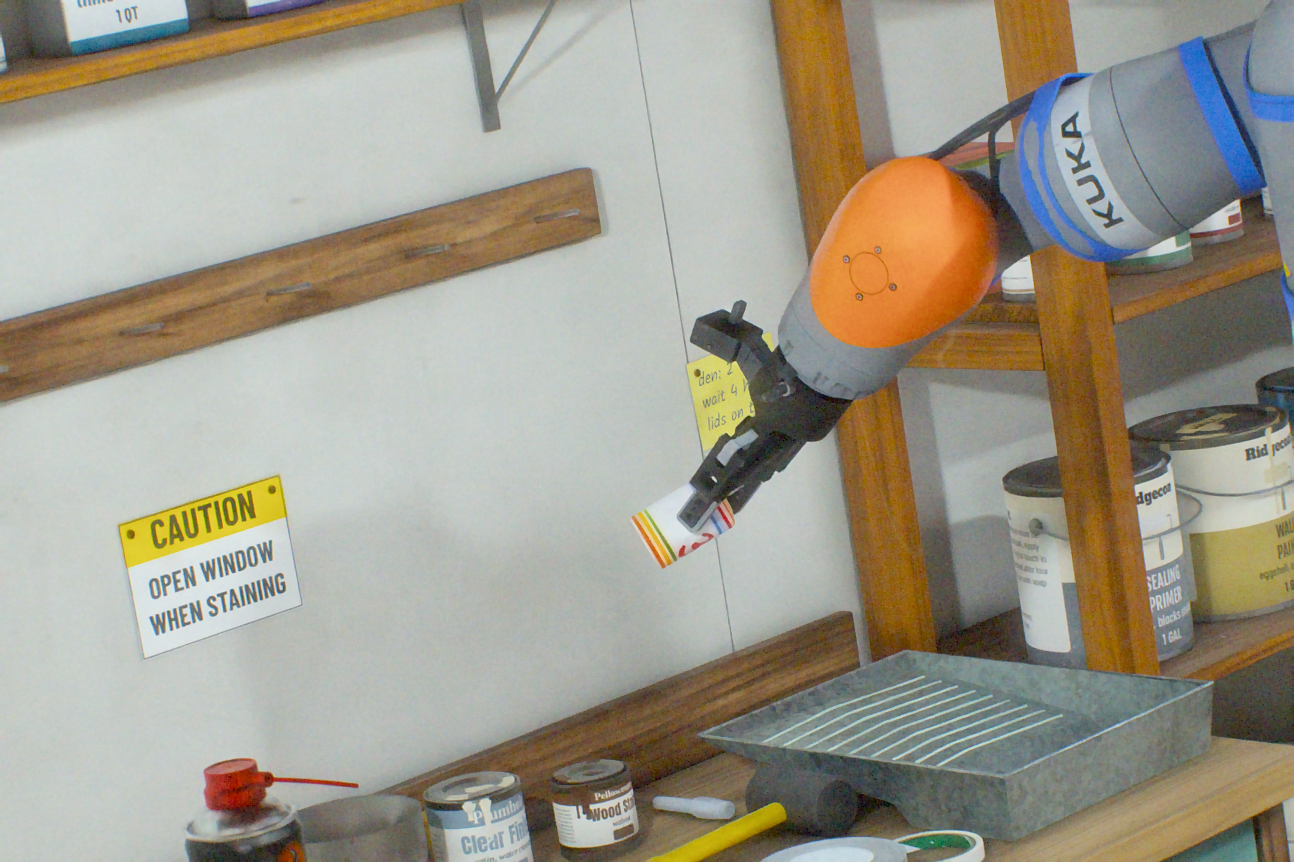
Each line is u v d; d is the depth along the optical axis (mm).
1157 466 3833
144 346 3332
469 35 3586
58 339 3271
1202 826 3429
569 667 3709
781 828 3523
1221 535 3925
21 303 3268
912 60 3997
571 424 3697
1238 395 4384
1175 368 4306
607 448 3730
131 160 3338
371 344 3527
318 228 3480
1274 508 3936
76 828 3329
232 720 3438
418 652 3581
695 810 3610
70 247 3299
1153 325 4277
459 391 3601
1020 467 3918
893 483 3905
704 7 3792
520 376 3651
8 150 3253
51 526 3298
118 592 3349
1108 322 3670
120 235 3334
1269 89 2694
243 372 3430
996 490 4113
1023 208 2984
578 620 3714
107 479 3336
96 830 3344
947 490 4061
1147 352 4272
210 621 3416
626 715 3731
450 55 3576
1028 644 3885
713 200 3812
